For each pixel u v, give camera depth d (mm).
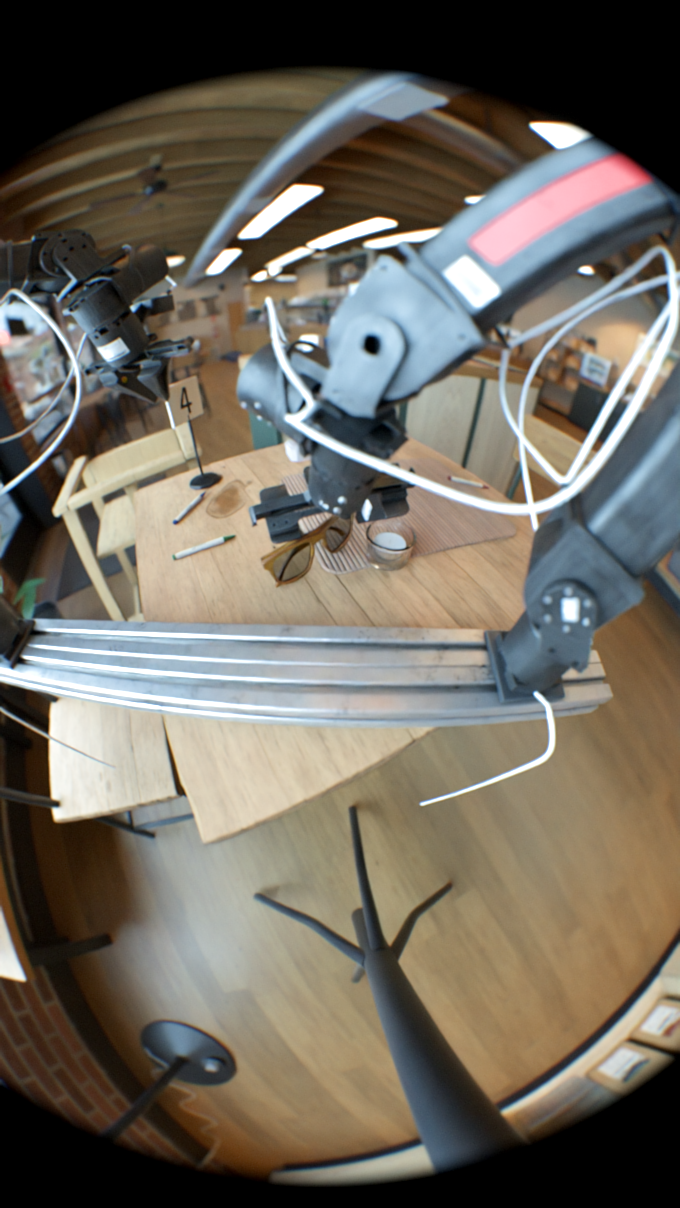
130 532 746
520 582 364
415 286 83
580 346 2814
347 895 688
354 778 255
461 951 541
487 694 235
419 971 517
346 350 121
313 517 433
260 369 164
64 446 2041
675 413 55
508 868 685
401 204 1527
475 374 786
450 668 250
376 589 357
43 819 735
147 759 505
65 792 446
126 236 1399
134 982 438
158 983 456
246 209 1188
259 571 377
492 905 620
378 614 336
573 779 822
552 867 655
